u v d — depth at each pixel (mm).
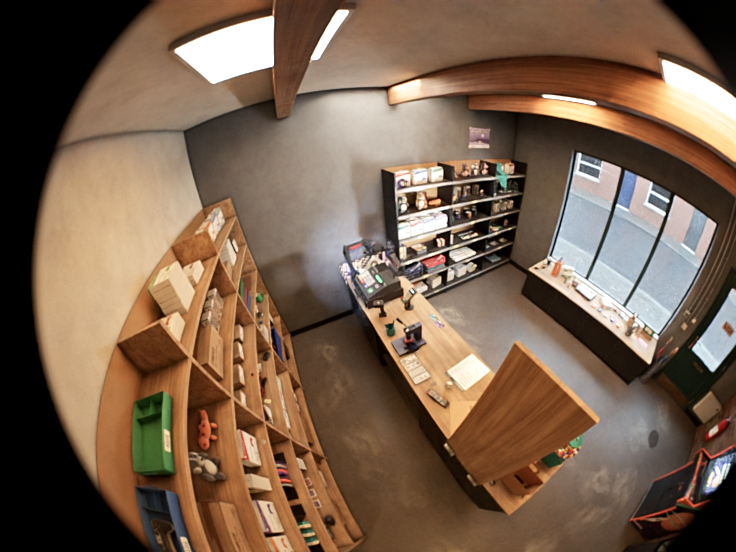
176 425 371
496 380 759
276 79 522
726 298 708
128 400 304
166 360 532
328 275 2907
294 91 781
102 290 321
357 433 2035
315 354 2859
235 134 1498
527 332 3010
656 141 826
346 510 1280
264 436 937
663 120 333
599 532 622
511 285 3863
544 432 568
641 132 918
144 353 454
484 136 2906
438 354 1807
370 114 2073
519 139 3131
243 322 1591
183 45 163
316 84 1403
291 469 1046
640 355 1779
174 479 221
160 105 432
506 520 1159
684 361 1363
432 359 1771
